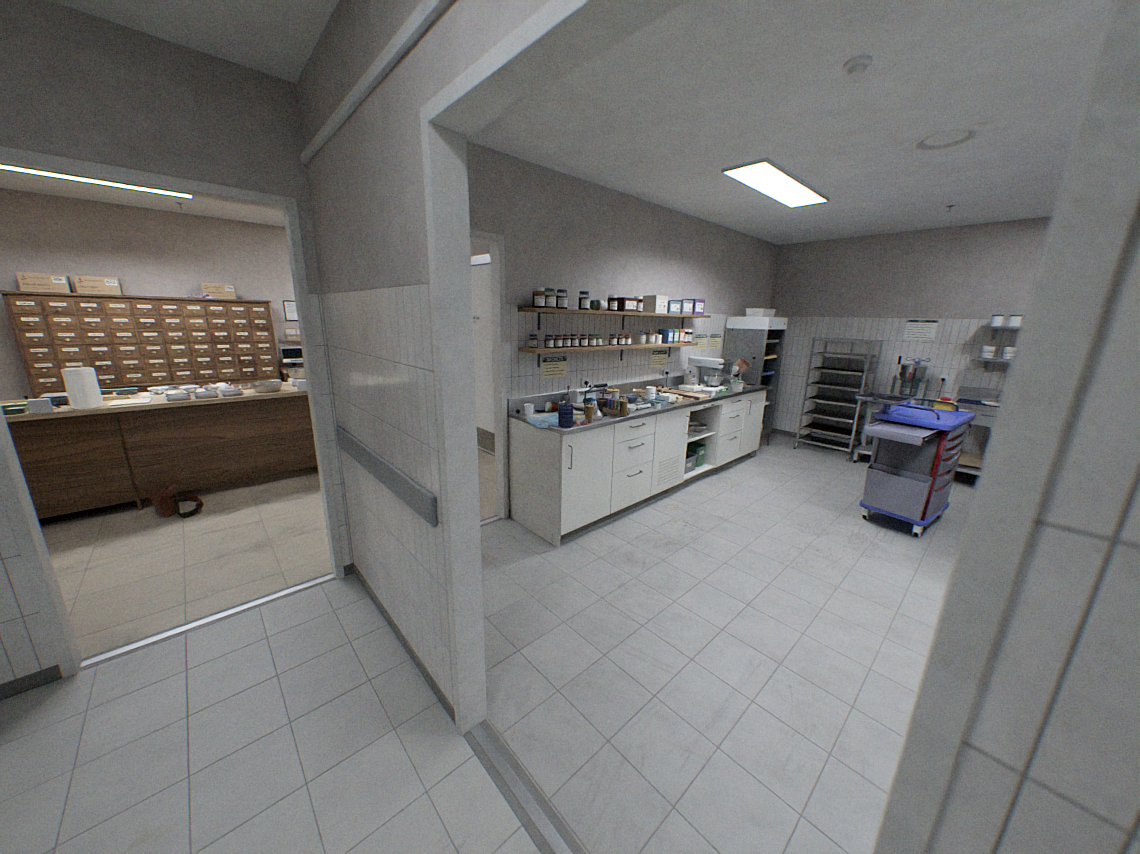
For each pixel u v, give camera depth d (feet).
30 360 12.962
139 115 5.445
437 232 3.847
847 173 9.704
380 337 5.353
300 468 13.333
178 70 5.598
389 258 4.744
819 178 10.083
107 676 6.022
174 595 7.753
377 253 4.992
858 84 6.101
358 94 4.513
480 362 15.628
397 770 4.876
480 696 5.382
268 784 4.699
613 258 11.863
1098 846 1.292
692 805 4.596
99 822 4.316
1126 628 1.186
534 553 9.418
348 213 5.544
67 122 5.073
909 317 15.817
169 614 7.269
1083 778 1.294
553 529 9.702
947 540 10.437
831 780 4.882
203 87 5.785
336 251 6.192
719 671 6.364
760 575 8.804
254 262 17.055
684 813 4.520
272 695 5.787
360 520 7.566
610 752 5.136
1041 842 1.388
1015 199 11.348
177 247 15.472
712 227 14.940
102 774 4.759
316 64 5.596
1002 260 13.831
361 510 7.404
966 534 1.391
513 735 5.316
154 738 5.170
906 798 1.643
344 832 4.282
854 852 4.221
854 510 11.995
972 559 1.389
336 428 7.562
